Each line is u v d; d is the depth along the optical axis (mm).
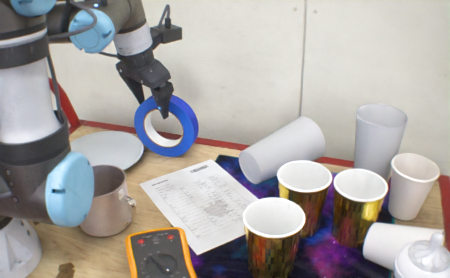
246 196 728
